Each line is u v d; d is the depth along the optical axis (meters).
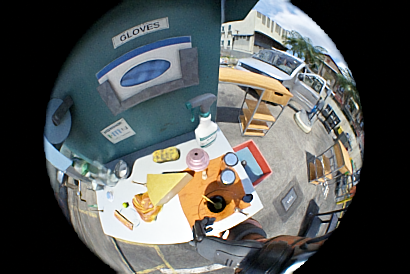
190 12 0.071
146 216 0.212
